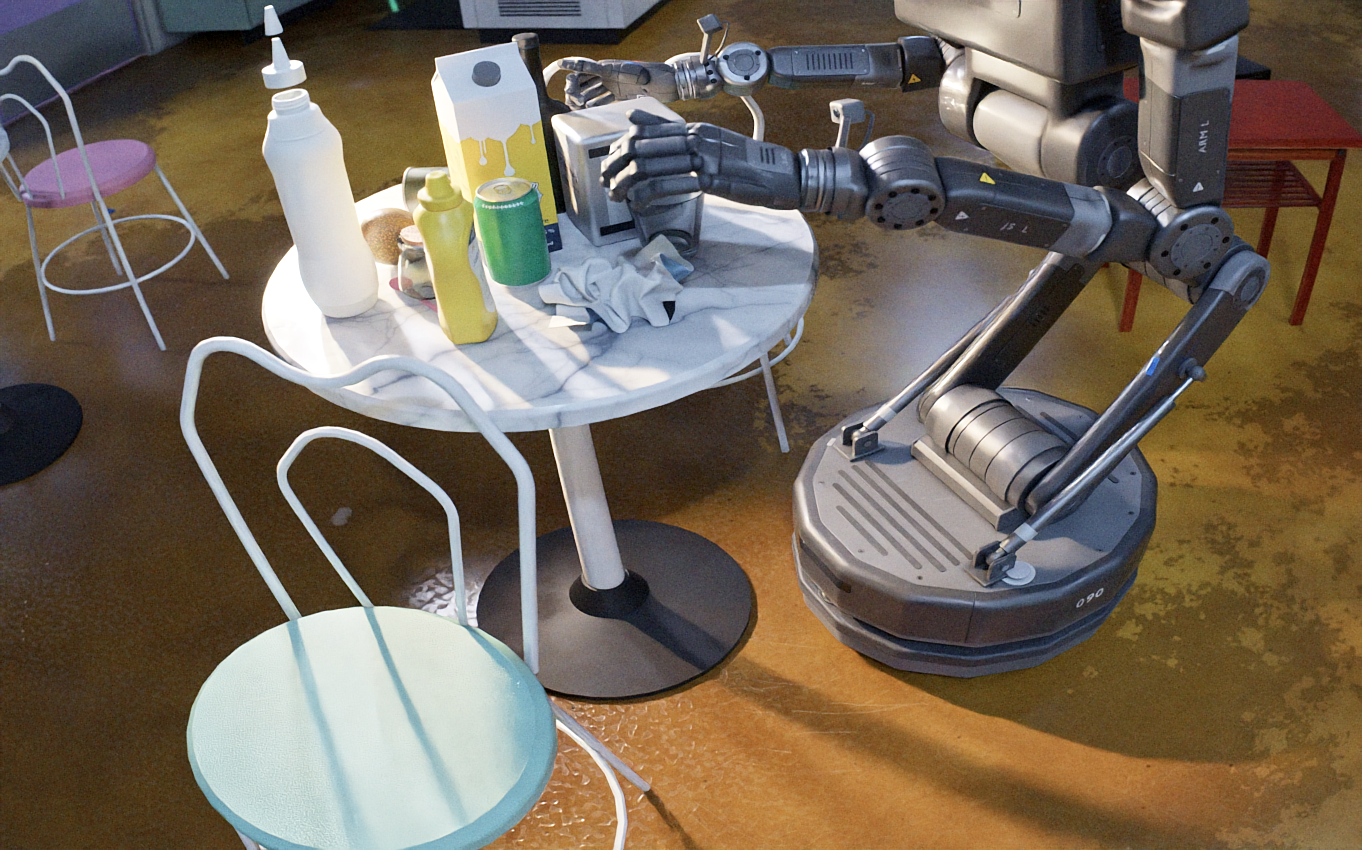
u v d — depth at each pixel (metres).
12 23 3.962
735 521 1.654
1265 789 0.951
